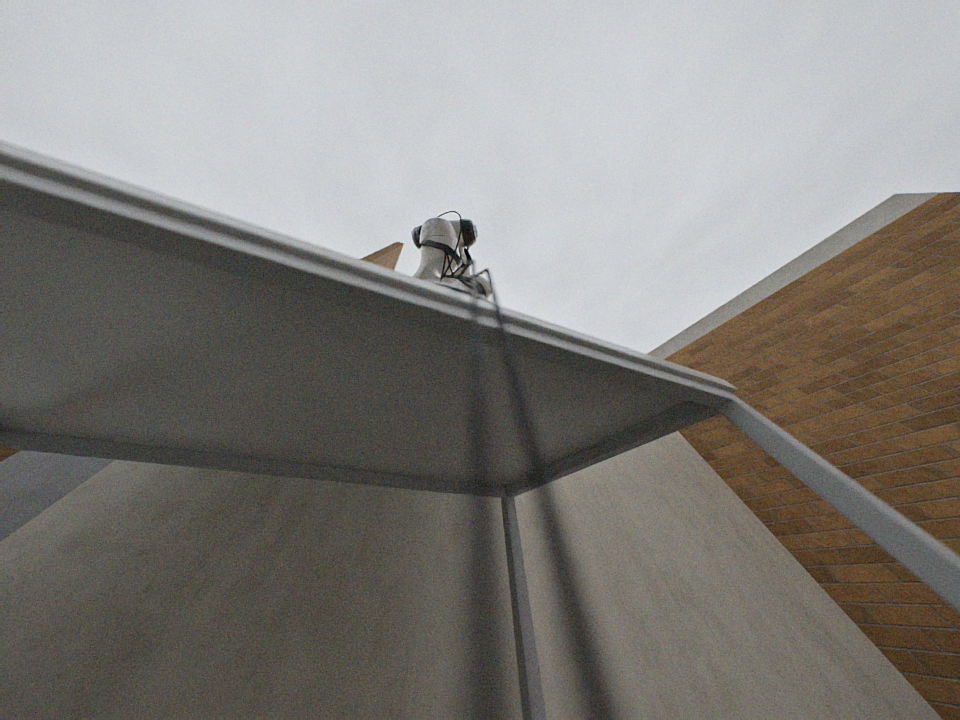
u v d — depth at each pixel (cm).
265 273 21.9
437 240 63.9
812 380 159.5
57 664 44.5
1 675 42.2
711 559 115.6
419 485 68.6
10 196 17.5
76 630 47.7
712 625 91.4
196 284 25.9
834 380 151.7
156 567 57.0
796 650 95.1
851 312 157.6
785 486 150.4
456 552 80.9
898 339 138.3
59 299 27.2
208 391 39.9
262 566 63.1
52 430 49.2
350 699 52.2
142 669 46.9
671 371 36.8
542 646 69.8
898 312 142.2
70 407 43.1
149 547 59.0
